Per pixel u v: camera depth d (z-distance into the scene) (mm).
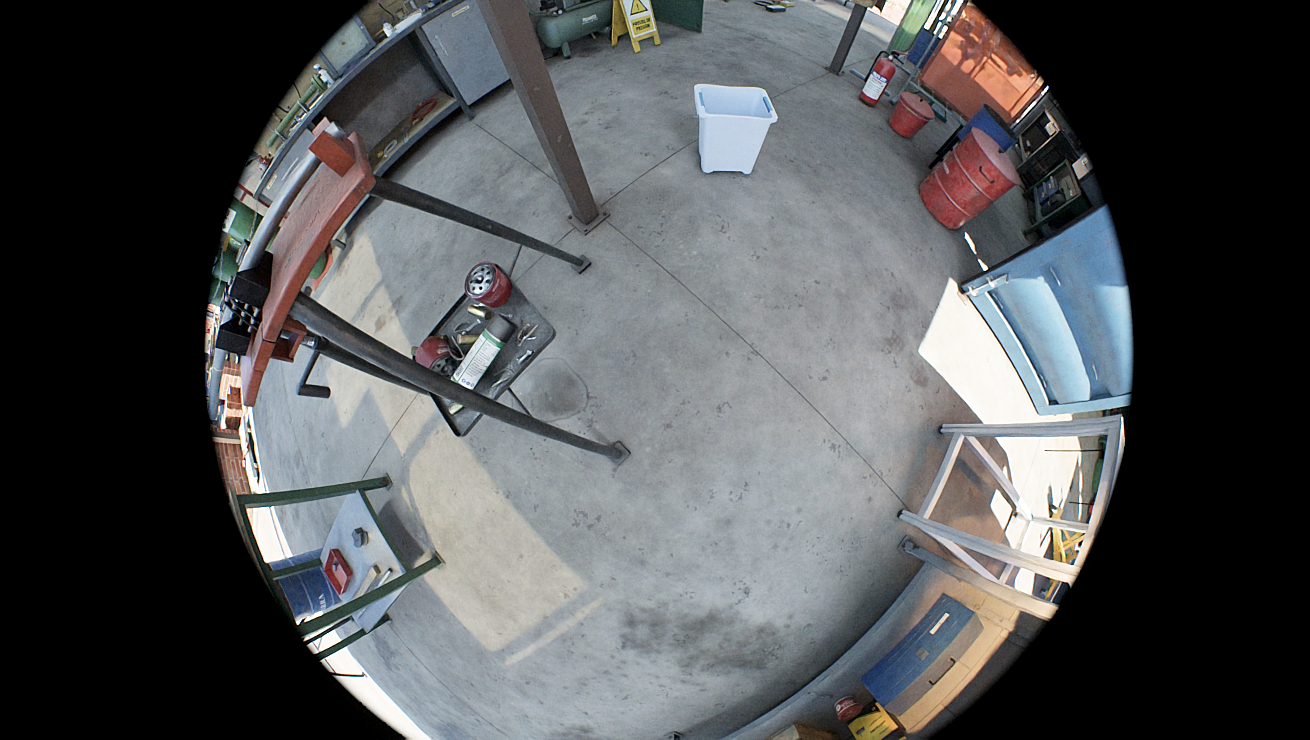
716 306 1075
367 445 968
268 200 510
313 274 1122
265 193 462
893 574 833
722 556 891
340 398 1015
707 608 845
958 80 907
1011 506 835
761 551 890
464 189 1244
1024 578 689
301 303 170
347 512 712
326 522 858
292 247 150
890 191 1210
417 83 1114
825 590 841
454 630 788
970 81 829
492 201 1212
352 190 160
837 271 1103
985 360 1011
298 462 924
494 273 585
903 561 842
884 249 1129
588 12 1237
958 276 1106
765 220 1154
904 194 1210
